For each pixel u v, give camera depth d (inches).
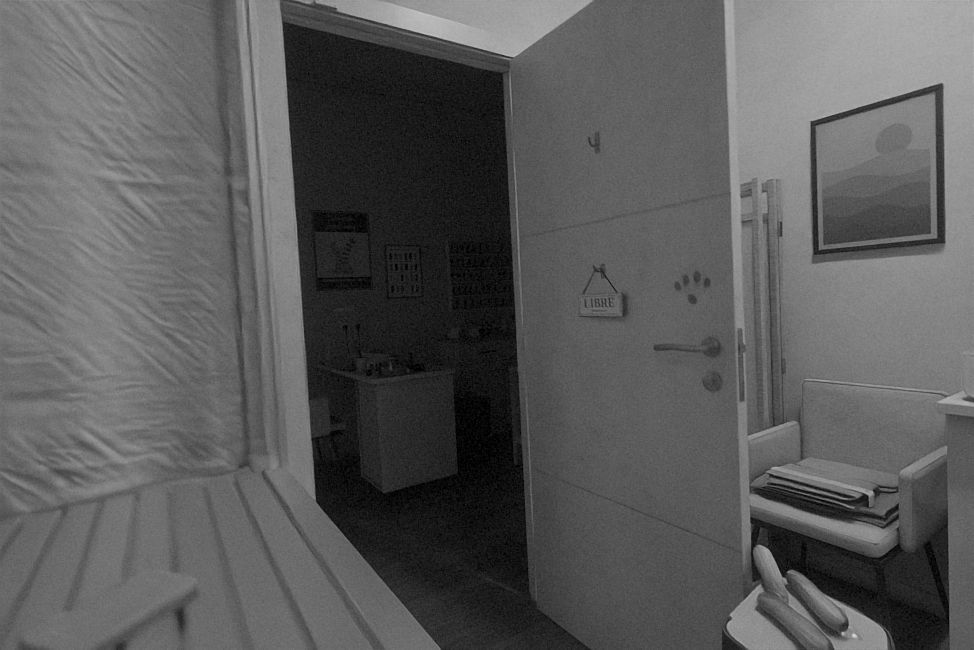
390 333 168.15
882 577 58.61
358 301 162.18
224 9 35.40
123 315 32.76
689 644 53.92
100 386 31.79
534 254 70.98
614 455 61.02
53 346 30.23
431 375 122.68
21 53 29.43
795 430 79.44
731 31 46.60
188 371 34.32
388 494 118.87
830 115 77.20
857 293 75.87
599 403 62.50
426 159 174.77
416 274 172.76
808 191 80.48
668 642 56.22
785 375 81.80
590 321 62.81
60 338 30.41
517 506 114.58
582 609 67.75
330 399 154.90
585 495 65.73
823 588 78.00
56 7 30.43
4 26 29.05
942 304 67.81
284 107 56.06
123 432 32.74
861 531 58.60
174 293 34.01
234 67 35.74
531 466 74.98
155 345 33.73
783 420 81.94
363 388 125.15
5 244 29.09
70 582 21.67
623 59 55.82
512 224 76.99
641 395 56.97
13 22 29.25
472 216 184.98
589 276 62.42
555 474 70.49
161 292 33.78
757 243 78.72
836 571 80.63
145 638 17.63
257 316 35.64
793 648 39.06
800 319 82.80
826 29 76.86
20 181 29.42
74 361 30.82
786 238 83.74
